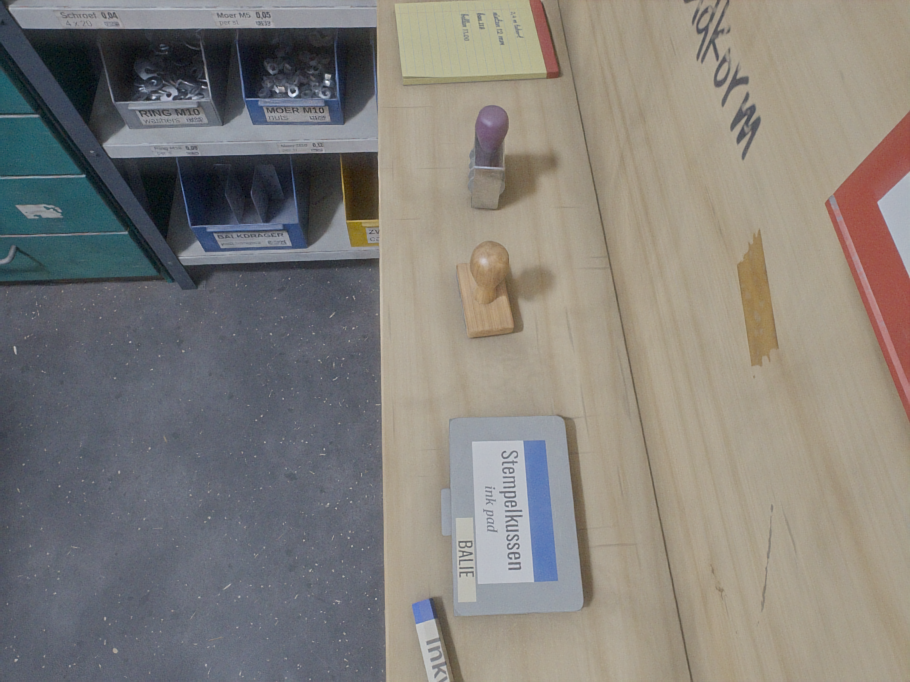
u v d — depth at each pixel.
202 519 1.192
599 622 0.397
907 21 0.200
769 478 0.291
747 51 0.294
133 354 1.327
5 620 1.104
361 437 1.276
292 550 1.177
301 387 1.315
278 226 1.220
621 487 0.435
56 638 1.095
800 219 0.259
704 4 0.334
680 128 0.370
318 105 0.973
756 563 0.306
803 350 0.261
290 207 1.347
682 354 0.382
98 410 1.272
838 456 0.242
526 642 0.390
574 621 0.397
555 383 0.465
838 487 0.243
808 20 0.249
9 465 1.217
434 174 0.543
